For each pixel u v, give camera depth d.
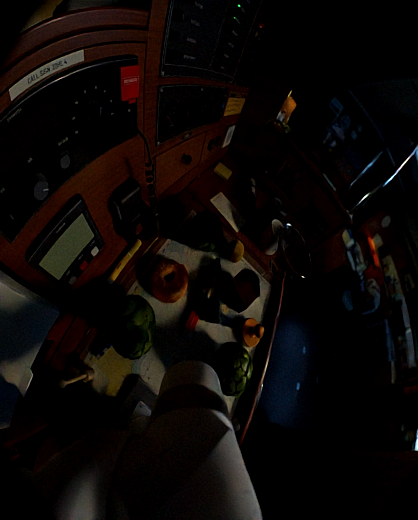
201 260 0.395
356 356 1.509
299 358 1.325
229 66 0.257
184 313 0.323
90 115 0.085
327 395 1.261
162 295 0.289
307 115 1.802
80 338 0.204
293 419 1.021
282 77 0.363
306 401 1.143
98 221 0.196
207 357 0.304
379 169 2.031
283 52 0.301
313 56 0.656
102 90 0.085
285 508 0.315
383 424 0.624
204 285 0.371
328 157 1.983
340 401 1.292
